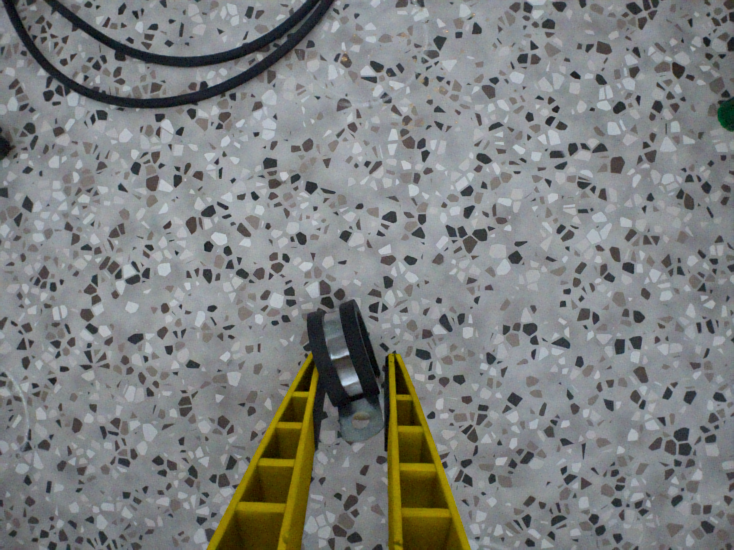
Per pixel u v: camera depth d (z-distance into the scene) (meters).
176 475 0.181
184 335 0.182
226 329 0.181
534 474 0.174
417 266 0.178
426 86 0.180
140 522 0.181
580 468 0.173
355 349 0.147
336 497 0.177
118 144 0.186
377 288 0.179
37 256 0.186
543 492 0.173
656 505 0.171
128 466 0.182
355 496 0.177
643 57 0.176
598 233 0.175
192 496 0.180
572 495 0.173
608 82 0.177
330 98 0.182
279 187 0.182
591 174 0.176
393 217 0.179
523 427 0.174
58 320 0.185
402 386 0.155
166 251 0.183
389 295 0.178
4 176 0.188
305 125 0.182
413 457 0.136
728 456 0.170
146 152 0.185
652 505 0.171
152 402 0.182
